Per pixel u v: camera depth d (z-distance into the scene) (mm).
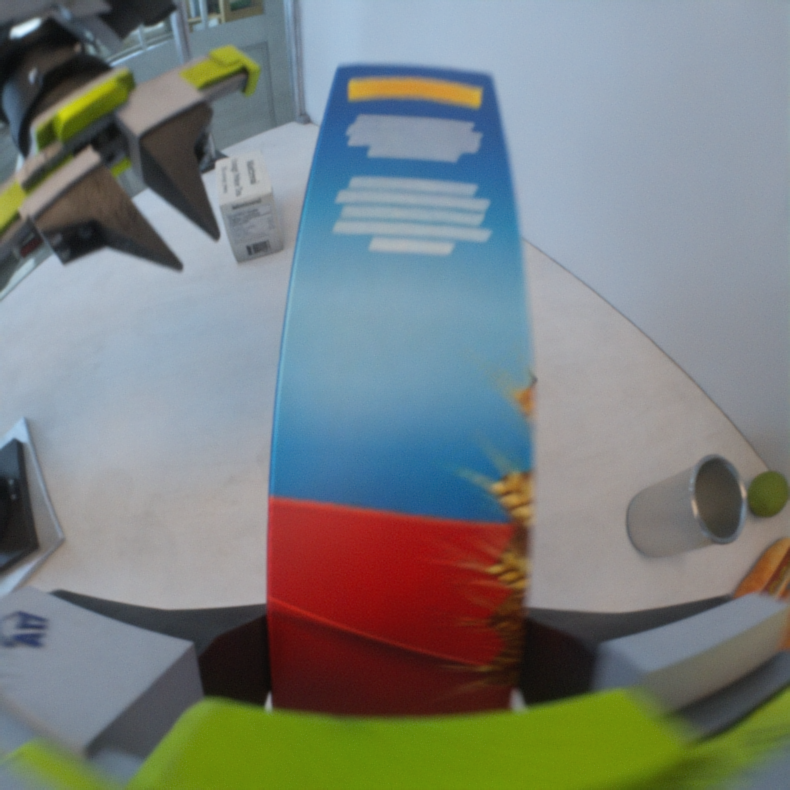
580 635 51
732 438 388
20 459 299
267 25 1124
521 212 487
